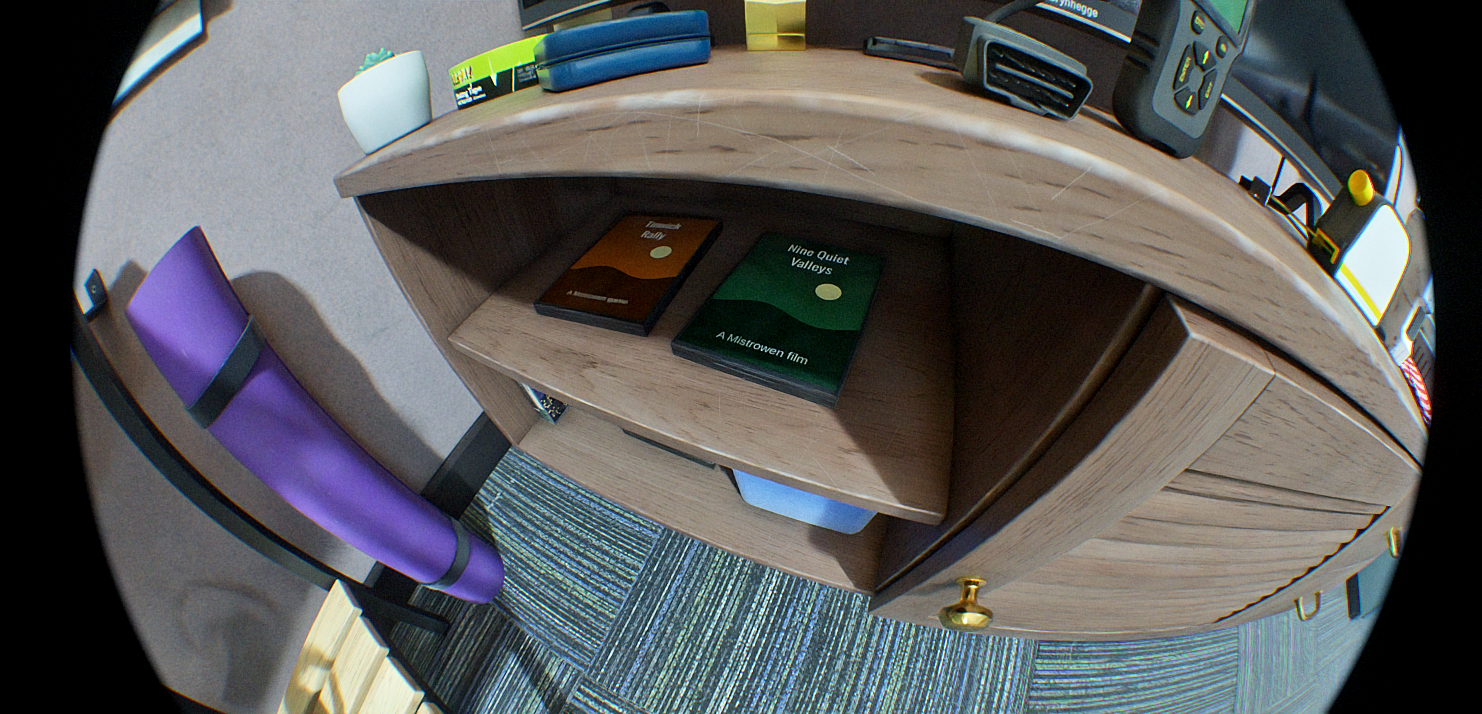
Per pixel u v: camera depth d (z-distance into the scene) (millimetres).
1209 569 105
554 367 304
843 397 273
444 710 173
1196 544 95
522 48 197
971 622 157
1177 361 58
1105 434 83
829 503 330
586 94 97
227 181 109
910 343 309
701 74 103
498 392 427
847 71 105
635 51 117
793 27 200
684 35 122
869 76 96
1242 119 97
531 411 491
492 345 327
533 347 322
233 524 99
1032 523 124
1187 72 61
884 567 326
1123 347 84
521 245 416
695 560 502
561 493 574
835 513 344
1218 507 79
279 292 212
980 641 376
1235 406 52
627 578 479
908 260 398
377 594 276
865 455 239
